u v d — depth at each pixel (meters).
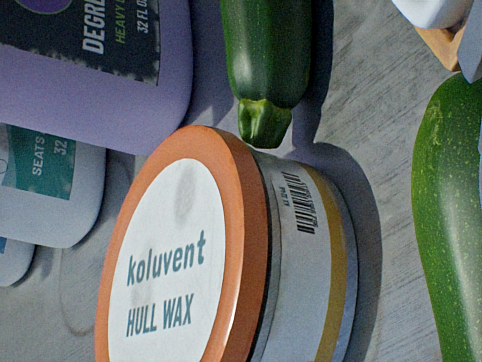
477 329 0.307
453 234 0.315
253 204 0.429
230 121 0.568
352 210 0.460
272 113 0.494
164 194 0.488
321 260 0.439
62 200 0.674
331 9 0.507
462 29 0.357
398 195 0.435
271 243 0.428
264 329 0.423
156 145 0.622
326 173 0.483
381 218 0.442
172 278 0.465
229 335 0.416
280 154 0.519
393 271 0.428
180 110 0.606
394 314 0.422
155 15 0.614
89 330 0.668
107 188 0.689
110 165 0.693
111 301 0.513
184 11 0.628
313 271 0.436
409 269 0.420
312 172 0.472
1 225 0.678
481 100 0.323
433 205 0.323
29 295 0.772
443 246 0.318
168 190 0.486
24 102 0.582
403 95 0.446
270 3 0.496
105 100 0.590
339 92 0.487
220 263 0.432
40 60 0.571
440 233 0.319
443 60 0.362
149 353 0.469
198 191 0.461
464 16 0.357
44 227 0.681
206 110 0.594
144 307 0.482
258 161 0.452
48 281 0.745
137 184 0.513
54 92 0.580
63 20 0.582
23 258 0.771
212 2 0.616
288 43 0.493
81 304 0.687
